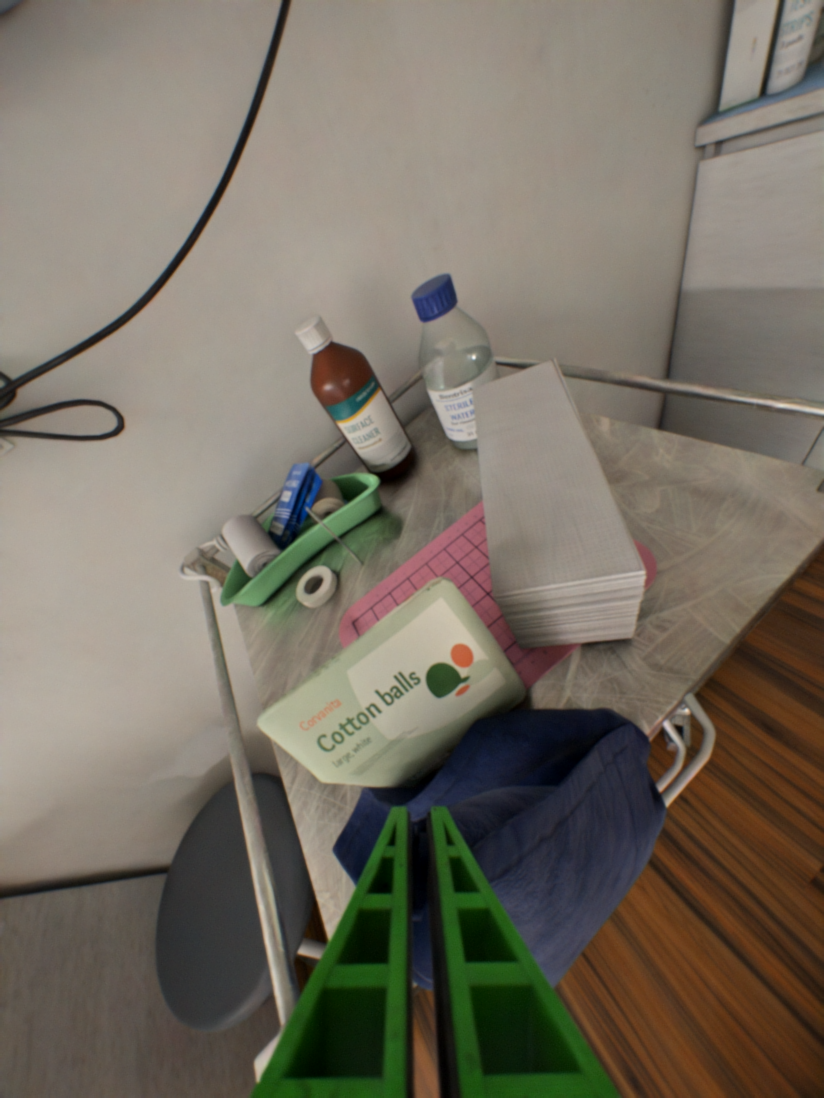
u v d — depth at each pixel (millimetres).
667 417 1069
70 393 348
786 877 642
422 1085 682
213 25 284
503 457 261
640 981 645
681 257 761
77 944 620
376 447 434
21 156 266
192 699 629
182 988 523
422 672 166
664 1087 572
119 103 279
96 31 257
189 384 398
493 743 200
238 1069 665
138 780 654
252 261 375
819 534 231
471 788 192
